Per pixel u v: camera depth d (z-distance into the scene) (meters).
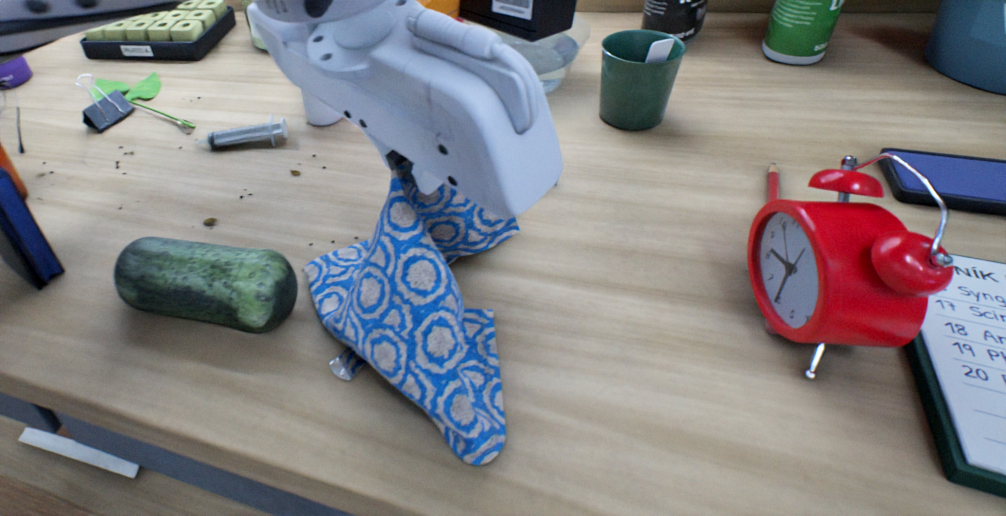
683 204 0.442
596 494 0.289
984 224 0.386
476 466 0.308
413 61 0.240
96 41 0.834
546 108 0.230
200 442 0.346
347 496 0.315
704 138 0.502
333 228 0.477
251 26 0.774
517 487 0.297
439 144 0.254
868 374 0.317
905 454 0.283
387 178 0.521
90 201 0.560
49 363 0.406
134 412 0.365
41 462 1.050
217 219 0.509
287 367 0.375
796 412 0.307
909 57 0.556
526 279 0.405
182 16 0.830
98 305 0.445
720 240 0.408
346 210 0.494
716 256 0.397
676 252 0.405
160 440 0.369
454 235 0.383
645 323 0.363
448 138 0.249
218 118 0.656
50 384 0.392
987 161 0.419
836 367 0.323
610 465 0.299
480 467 0.307
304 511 0.424
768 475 0.285
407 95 0.250
